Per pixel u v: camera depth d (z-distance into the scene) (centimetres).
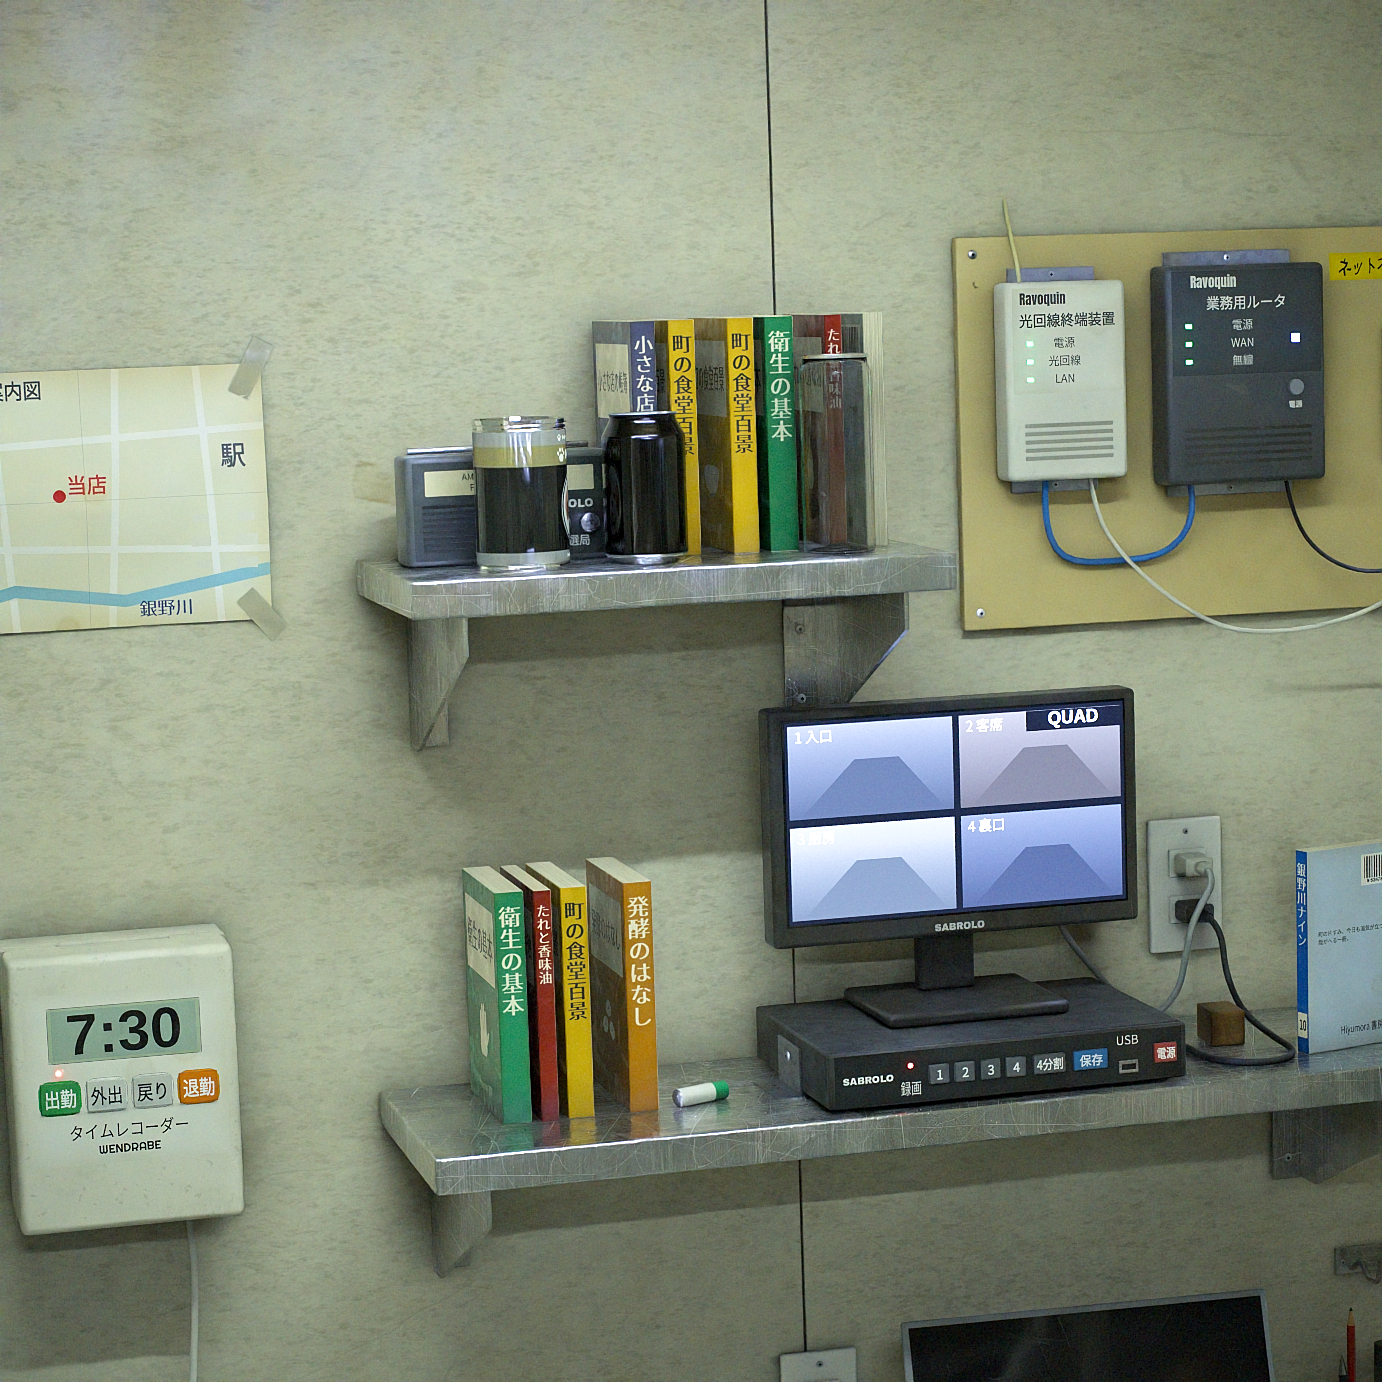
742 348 279.2
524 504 268.4
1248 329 301.1
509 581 266.1
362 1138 293.6
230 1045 279.1
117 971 276.0
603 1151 272.8
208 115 281.3
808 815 288.1
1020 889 293.8
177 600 284.5
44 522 279.8
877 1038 284.1
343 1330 295.0
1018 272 297.7
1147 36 301.8
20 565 280.1
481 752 292.9
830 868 289.1
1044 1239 311.2
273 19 281.9
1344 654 312.9
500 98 287.5
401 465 276.3
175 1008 277.5
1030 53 299.2
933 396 300.1
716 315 294.3
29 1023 274.6
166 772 286.0
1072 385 297.8
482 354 289.3
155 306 281.8
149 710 285.1
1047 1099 282.5
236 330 283.8
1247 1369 301.6
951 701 290.7
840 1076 278.7
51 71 277.7
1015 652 304.6
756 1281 304.4
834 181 295.8
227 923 288.7
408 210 286.4
